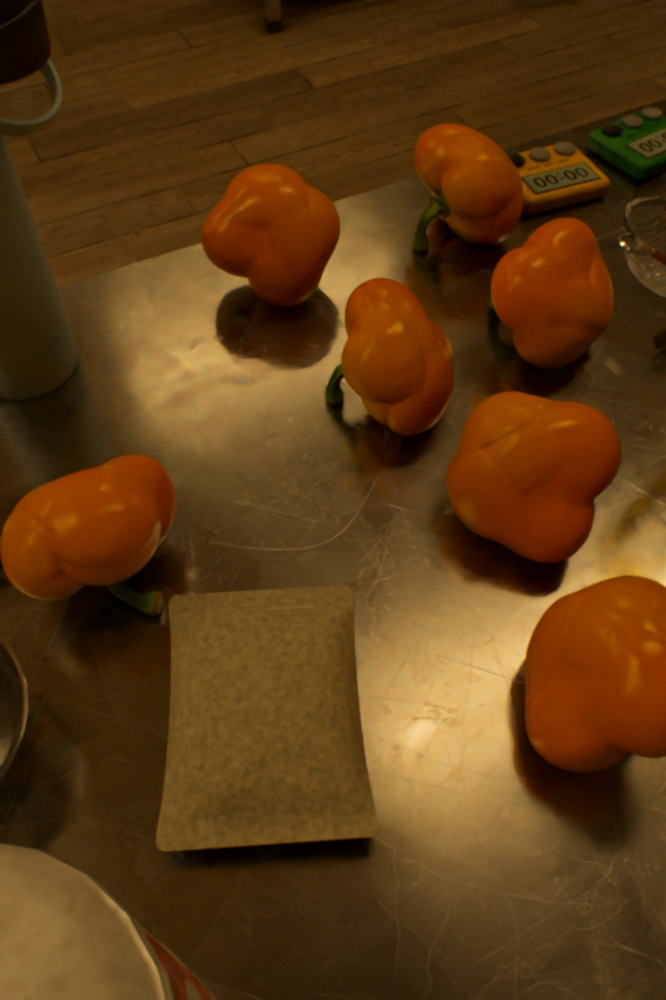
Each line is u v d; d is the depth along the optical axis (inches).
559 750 15.27
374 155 85.71
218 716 15.67
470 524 18.91
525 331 21.62
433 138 24.24
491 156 23.68
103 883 15.26
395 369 19.25
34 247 19.95
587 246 21.70
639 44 99.52
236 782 15.09
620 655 14.43
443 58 97.82
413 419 20.20
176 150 86.48
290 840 14.95
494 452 17.73
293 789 15.16
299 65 97.05
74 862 15.48
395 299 19.74
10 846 9.24
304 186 23.14
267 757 15.30
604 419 17.69
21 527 16.54
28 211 19.56
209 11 105.51
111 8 106.20
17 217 19.00
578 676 15.10
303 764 15.30
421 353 19.46
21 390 22.23
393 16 104.34
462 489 18.42
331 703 15.90
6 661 16.07
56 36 101.80
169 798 15.30
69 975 8.48
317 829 15.05
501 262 21.51
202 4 106.71
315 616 17.28
